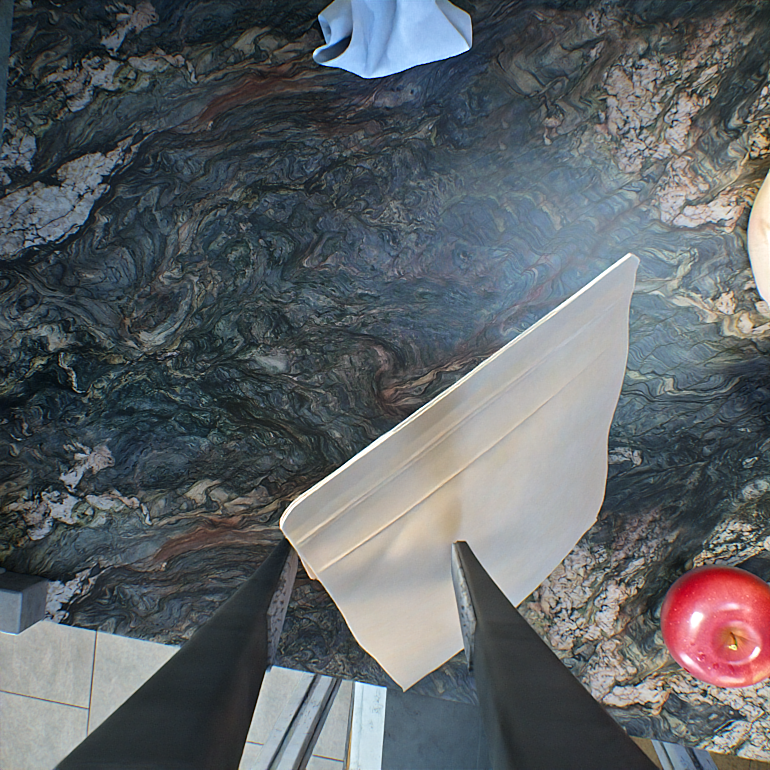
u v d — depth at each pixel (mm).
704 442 497
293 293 537
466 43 498
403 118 519
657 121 492
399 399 529
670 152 492
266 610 171
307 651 548
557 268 507
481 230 514
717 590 441
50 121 562
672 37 488
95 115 556
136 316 558
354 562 200
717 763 1360
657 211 495
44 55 560
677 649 449
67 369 569
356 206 527
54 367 570
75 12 554
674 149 491
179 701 131
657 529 504
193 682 138
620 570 510
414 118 518
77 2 554
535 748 121
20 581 566
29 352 573
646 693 511
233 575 555
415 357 525
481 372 183
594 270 503
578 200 503
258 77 534
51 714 1574
